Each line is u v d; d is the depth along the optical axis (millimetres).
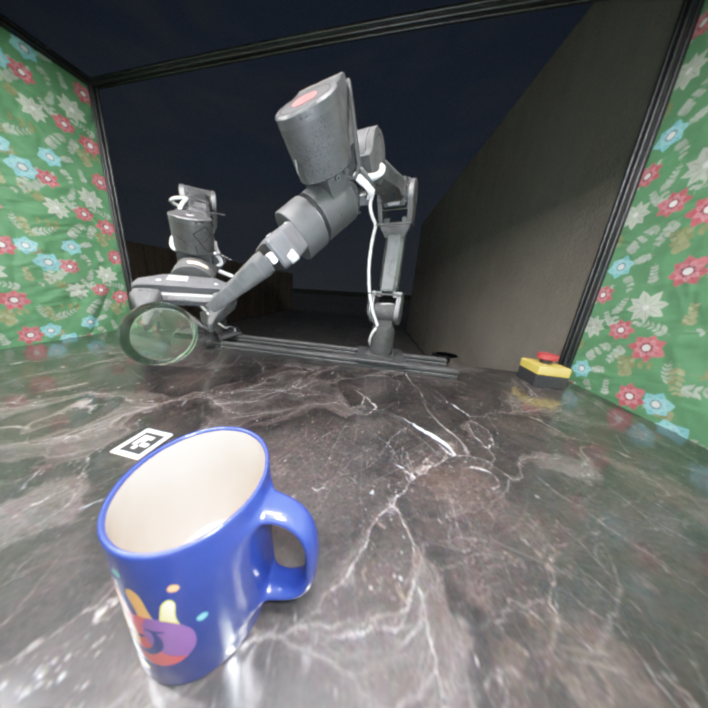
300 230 212
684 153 375
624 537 190
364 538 178
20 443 255
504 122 1873
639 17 886
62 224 639
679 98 388
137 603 90
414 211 488
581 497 227
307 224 213
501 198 1815
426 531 186
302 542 113
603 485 243
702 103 357
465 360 2189
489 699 110
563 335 1121
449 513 202
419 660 120
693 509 220
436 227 3740
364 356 576
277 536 176
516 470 257
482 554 172
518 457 279
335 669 116
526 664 121
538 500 220
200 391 398
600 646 129
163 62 586
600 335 490
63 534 169
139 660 115
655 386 386
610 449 304
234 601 110
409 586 151
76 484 210
